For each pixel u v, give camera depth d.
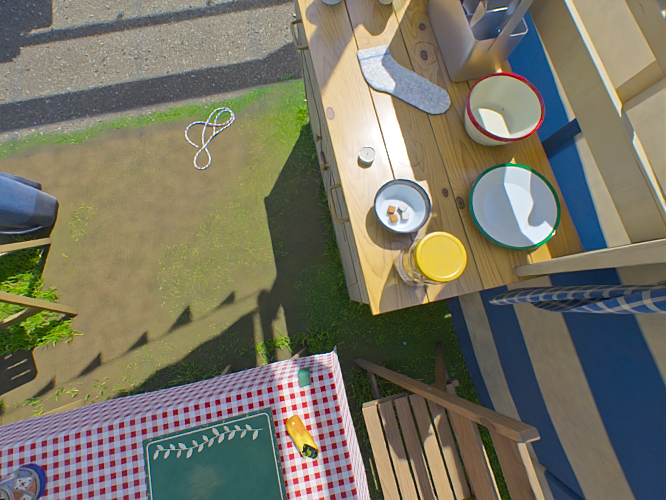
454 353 1.345
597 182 0.546
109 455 0.595
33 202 1.331
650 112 0.448
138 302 1.378
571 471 0.785
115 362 1.322
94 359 1.323
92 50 1.671
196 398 0.637
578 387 0.680
